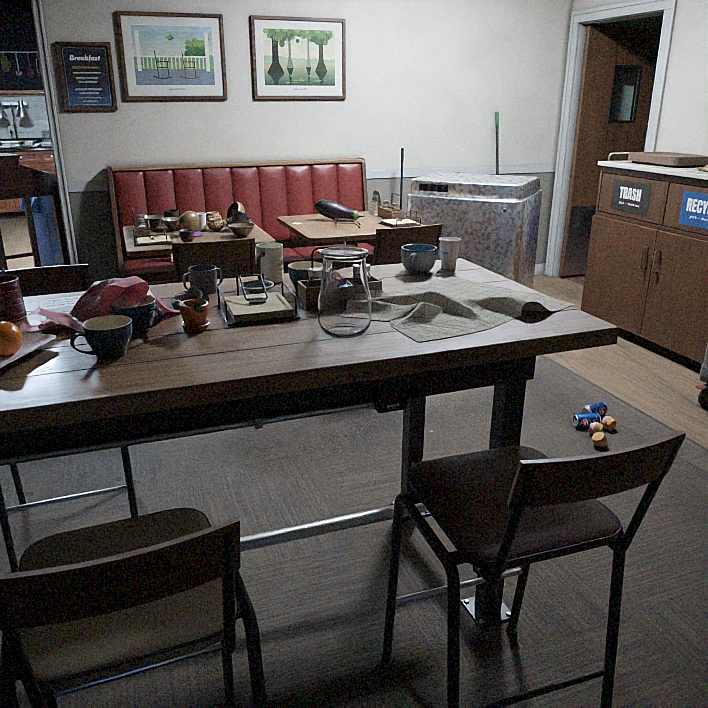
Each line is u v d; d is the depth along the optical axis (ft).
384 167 16.219
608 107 17.145
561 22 16.476
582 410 10.347
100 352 4.505
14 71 27.910
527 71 16.628
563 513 4.334
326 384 4.466
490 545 4.065
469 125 16.602
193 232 10.913
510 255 13.078
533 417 10.373
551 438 9.723
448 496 4.553
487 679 5.640
